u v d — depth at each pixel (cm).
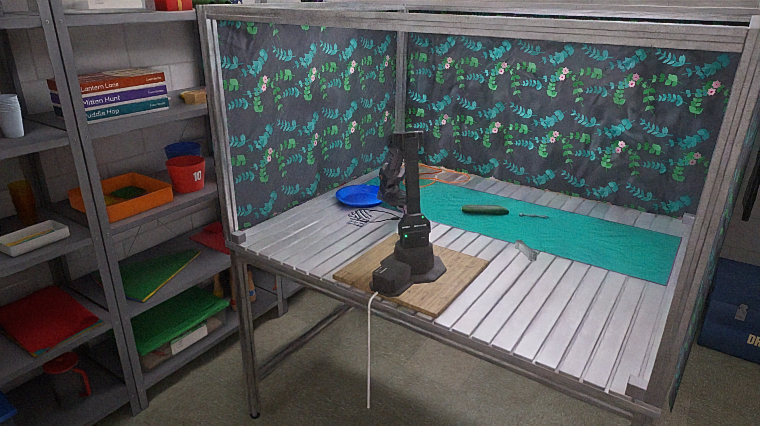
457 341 144.3
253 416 224.1
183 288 231.3
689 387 245.5
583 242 191.7
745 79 88.5
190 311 253.8
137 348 227.9
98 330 201.3
